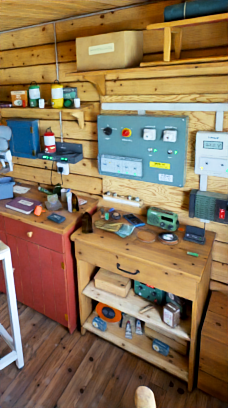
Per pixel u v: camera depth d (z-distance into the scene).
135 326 2.042
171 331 1.683
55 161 2.257
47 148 2.287
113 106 1.947
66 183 2.402
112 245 1.769
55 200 2.131
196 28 1.590
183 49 1.657
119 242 1.790
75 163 2.158
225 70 1.558
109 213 2.129
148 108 1.812
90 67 1.730
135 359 1.912
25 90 2.267
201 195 1.709
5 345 2.102
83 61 1.750
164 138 1.695
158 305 1.858
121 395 1.719
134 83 1.865
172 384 1.748
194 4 1.395
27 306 2.420
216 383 1.619
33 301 2.271
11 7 1.488
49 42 2.168
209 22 1.397
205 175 1.716
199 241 1.702
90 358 1.949
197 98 1.660
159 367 1.836
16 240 2.207
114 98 1.957
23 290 2.309
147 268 1.639
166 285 1.594
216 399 1.651
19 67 2.401
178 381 1.760
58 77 2.194
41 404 1.716
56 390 1.781
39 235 2.039
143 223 1.937
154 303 1.876
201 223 1.830
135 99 1.874
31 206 2.167
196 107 1.650
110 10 1.833
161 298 1.828
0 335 2.185
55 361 1.953
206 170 1.666
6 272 1.727
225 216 1.651
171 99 1.744
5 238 2.281
